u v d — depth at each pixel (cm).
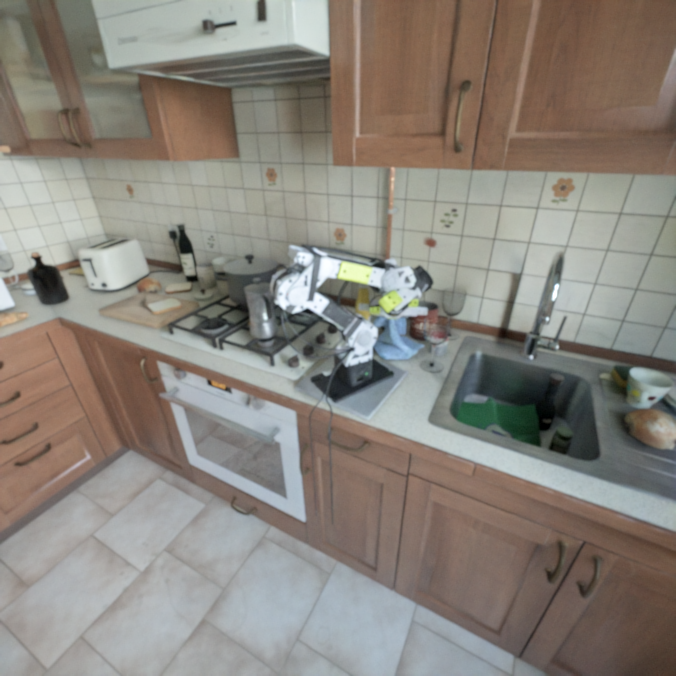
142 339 122.9
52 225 181.2
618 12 57.7
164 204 171.6
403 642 117.8
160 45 84.3
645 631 78.9
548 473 72.6
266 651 115.9
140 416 154.9
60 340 144.7
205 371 106.5
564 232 101.2
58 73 121.6
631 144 63.7
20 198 167.8
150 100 108.7
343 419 87.4
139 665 113.0
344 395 92.0
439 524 95.6
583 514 67.5
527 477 71.7
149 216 180.4
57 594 131.0
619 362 108.7
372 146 84.5
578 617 86.5
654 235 92.3
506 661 113.2
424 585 111.8
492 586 96.4
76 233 191.5
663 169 63.1
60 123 126.0
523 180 100.3
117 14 86.2
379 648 116.4
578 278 104.6
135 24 84.9
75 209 188.6
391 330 111.2
